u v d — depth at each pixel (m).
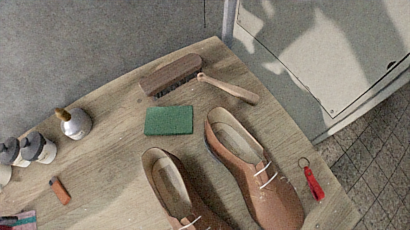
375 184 1.043
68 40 0.323
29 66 0.301
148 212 0.307
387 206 0.950
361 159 1.148
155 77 0.398
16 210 0.285
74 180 0.330
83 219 0.293
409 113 1.336
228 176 0.339
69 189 0.320
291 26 0.337
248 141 0.330
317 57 0.318
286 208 0.256
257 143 0.269
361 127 1.279
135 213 0.305
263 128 0.384
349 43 0.238
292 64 0.395
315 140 0.442
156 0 0.372
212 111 0.305
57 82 0.384
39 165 0.342
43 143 0.312
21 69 0.292
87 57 0.389
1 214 0.275
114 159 0.355
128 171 0.344
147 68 0.471
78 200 0.311
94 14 0.315
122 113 0.407
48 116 0.443
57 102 0.430
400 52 0.166
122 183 0.332
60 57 0.341
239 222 0.298
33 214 0.282
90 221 0.292
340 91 0.302
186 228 0.213
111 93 0.436
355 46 0.230
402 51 0.163
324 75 0.323
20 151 0.292
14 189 0.308
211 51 0.496
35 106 0.387
